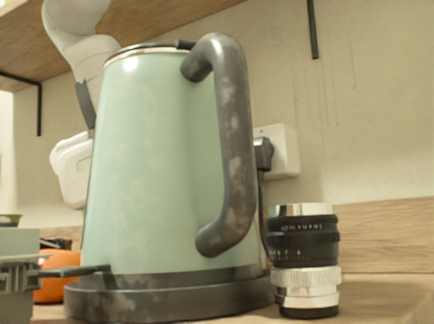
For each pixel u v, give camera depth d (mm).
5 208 1036
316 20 627
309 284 276
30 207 978
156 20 747
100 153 351
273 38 665
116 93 354
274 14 669
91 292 304
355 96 581
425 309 328
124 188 326
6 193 1041
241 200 270
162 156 327
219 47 295
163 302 289
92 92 527
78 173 530
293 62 640
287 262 285
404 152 538
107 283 313
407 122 540
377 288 402
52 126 966
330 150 593
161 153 328
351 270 546
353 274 531
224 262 320
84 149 534
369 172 559
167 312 288
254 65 679
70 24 561
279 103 646
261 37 677
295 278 280
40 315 348
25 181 1001
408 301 327
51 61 894
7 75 939
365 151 565
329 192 587
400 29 558
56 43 567
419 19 546
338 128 590
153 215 315
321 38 619
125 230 316
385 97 559
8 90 1050
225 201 275
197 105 347
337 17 609
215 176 337
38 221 955
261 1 685
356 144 573
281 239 287
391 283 432
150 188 321
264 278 332
